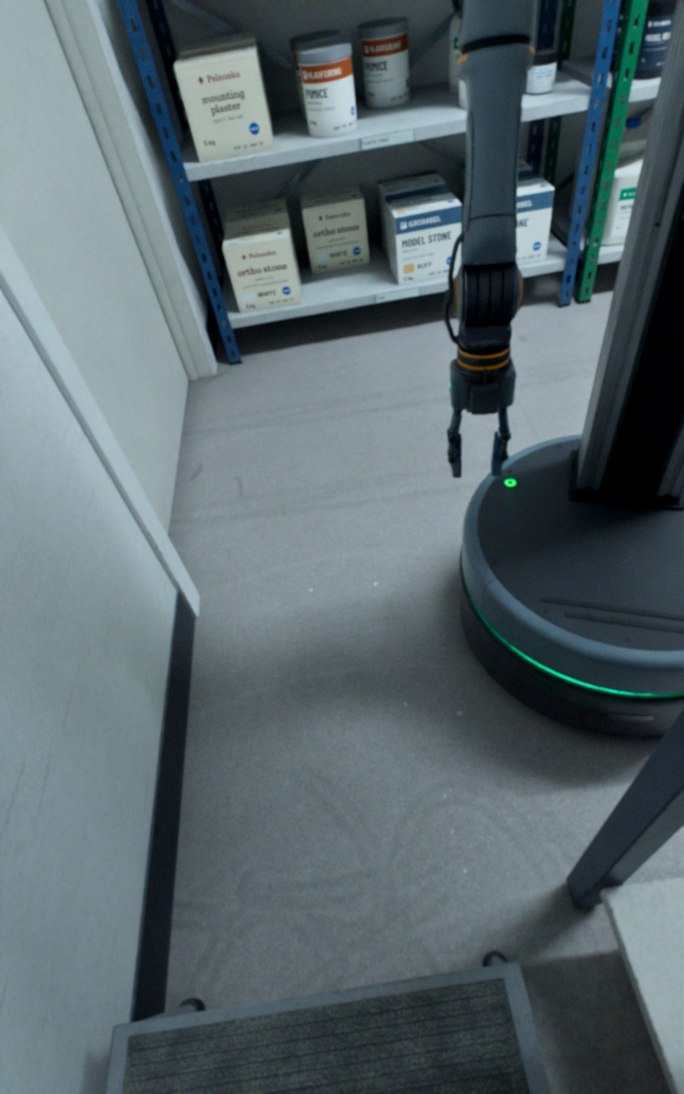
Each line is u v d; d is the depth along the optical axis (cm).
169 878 89.6
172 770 98.1
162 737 96.6
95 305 120.9
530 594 87.6
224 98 143.7
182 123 178.7
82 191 124.4
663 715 88.4
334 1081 55.0
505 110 54.0
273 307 183.7
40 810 61.6
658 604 83.7
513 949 80.7
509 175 56.9
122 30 150.0
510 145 55.6
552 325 185.5
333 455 156.2
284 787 99.3
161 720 98.5
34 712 63.5
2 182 91.4
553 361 172.3
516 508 99.5
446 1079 54.1
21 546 66.3
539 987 77.6
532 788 94.3
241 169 153.0
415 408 165.5
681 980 63.1
